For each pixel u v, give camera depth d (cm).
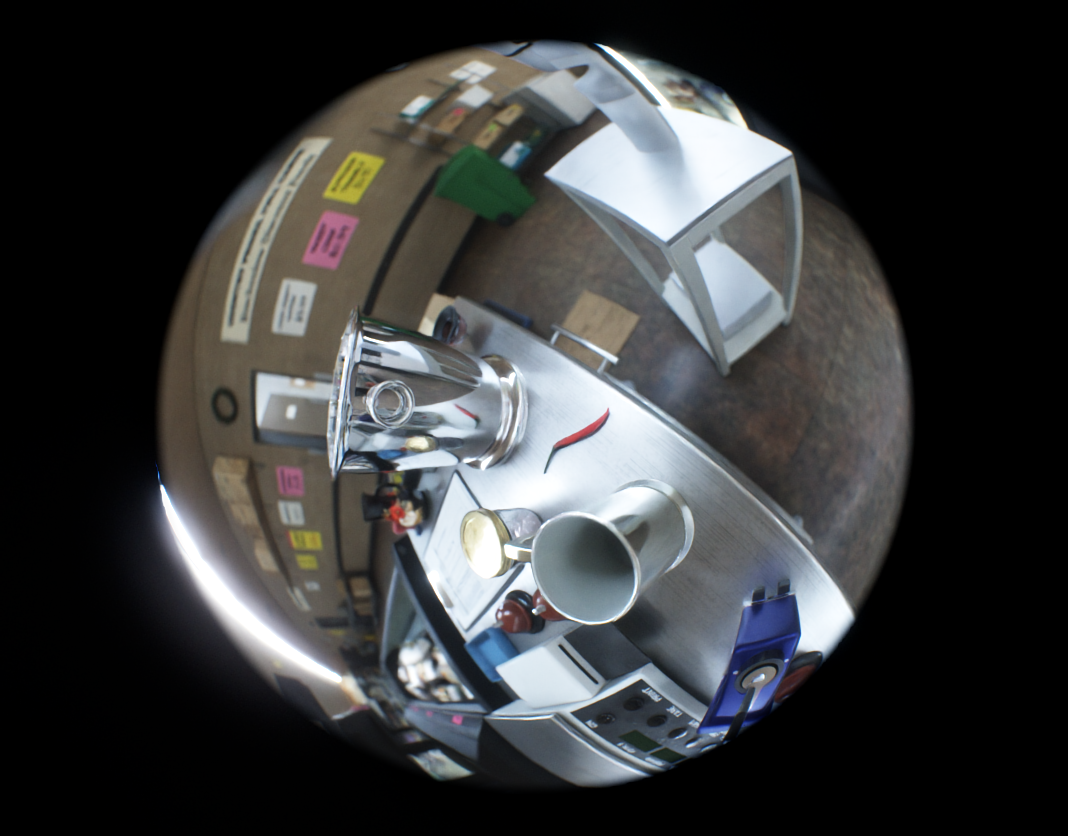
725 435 85.2
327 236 150.8
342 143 82.7
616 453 27.6
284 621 281.3
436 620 51.1
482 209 174.6
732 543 17.6
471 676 39.5
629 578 21.7
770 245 64.6
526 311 169.5
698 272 33.3
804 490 57.4
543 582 18.0
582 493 29.9
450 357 30.0
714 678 12.7
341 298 200.5
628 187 30.2
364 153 109.9
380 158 125.5
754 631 9.4
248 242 82.8
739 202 20.2
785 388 67.7
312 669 260.7
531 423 36.4
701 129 17.1
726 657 13.2
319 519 311.4
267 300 140.2
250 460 192.6
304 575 332.9
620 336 120.8
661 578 21.8
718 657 13.9
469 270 235.5
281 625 242.3
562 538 21.1
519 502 36.5
